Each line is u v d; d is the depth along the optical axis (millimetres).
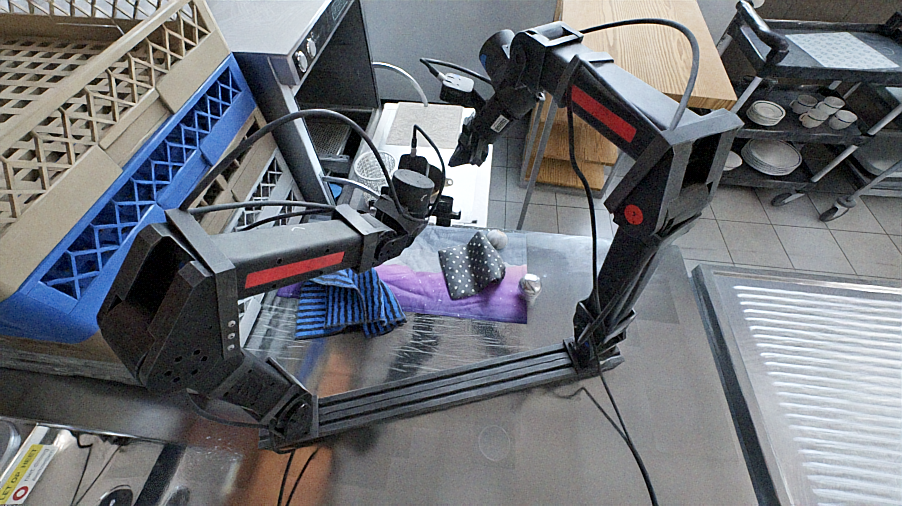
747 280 776
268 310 756
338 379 674
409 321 739
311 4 718
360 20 1054
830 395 641
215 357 309
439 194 537
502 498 566
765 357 680
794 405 630
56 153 450
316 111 333
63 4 731
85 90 385
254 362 394
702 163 370
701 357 690
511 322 734
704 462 591
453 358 694
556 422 628
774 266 1816
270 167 824
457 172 1097
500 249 838
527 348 704
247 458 602
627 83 371
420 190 483
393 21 1996
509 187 2151
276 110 708
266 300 770
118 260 436
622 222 395
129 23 580
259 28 661
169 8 472
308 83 1251
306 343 714
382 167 416
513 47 463
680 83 1020
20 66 565
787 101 1820
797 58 1493
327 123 1345
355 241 422
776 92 1866
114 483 506
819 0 1819
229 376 359
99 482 484
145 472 556
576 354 641
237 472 590
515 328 728
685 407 639
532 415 635
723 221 1985
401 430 623
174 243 282
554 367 653
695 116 335
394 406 622
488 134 566
